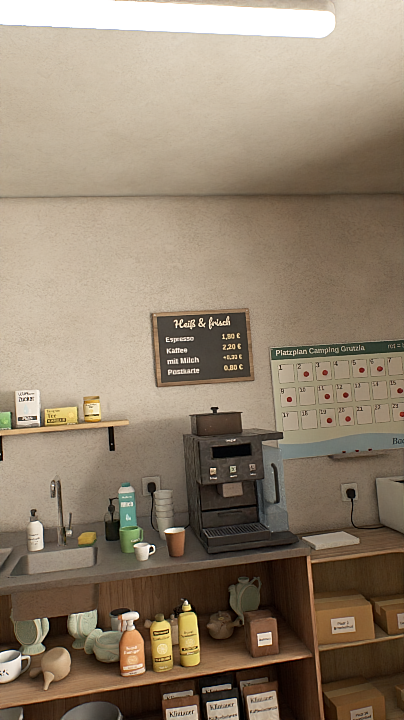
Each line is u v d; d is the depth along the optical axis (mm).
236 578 2582
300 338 2745
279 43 1585
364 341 2796
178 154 2246
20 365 2507
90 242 2608
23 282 2540
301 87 1822
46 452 2495
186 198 2706
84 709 2179
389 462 2770
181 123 1998
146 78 1706
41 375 2519
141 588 2506
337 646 2240
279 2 1401
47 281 2559
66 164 2258
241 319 2685
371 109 2002
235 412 2329
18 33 1460
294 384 2711
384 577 2705
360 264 2834
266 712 2085
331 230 2822
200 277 2685
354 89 1859
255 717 2075
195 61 1639
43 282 2556
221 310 2672
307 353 2736
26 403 2361
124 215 2647
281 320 2736
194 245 2693
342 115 2029
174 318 2629
